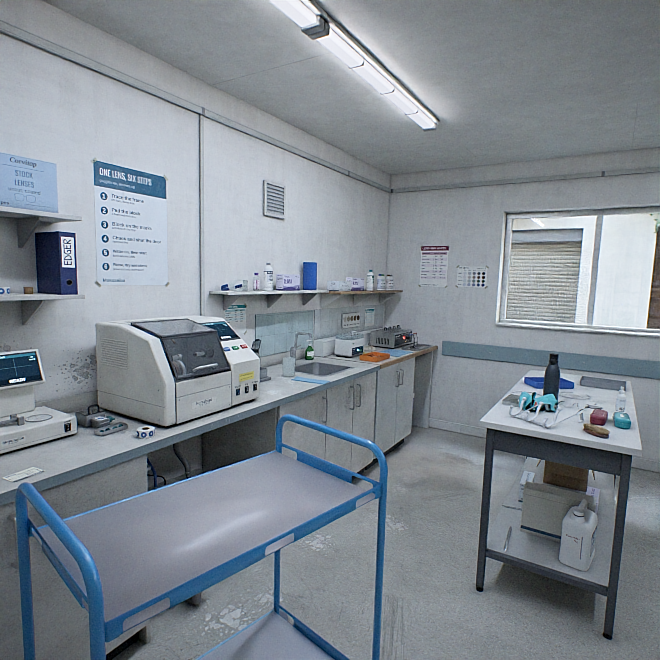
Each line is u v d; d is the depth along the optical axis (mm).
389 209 4994
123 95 2282
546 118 3151
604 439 2003
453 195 4619
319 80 2645
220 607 2175
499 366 4529
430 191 4739
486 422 2215
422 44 2210
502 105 2942
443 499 3314
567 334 4189
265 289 3205
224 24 2082
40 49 1947
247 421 2701
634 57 2279
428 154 4130
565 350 4209
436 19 1996
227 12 1987
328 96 2874
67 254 1912
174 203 2597
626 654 1964
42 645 1550
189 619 2094
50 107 2000
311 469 1626
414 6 1906
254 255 3208
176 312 2675
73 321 2166
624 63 2343
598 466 2012
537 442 2136
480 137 3604
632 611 2225
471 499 3326
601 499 2896
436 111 3078
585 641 2029
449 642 2003
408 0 1866
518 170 4284
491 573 2486
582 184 4024
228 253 2992
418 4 1891
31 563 1496
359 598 2263
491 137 3597
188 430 1979
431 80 2604
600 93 2717
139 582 1007
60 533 918
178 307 2684
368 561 2561
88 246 2197
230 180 2951
